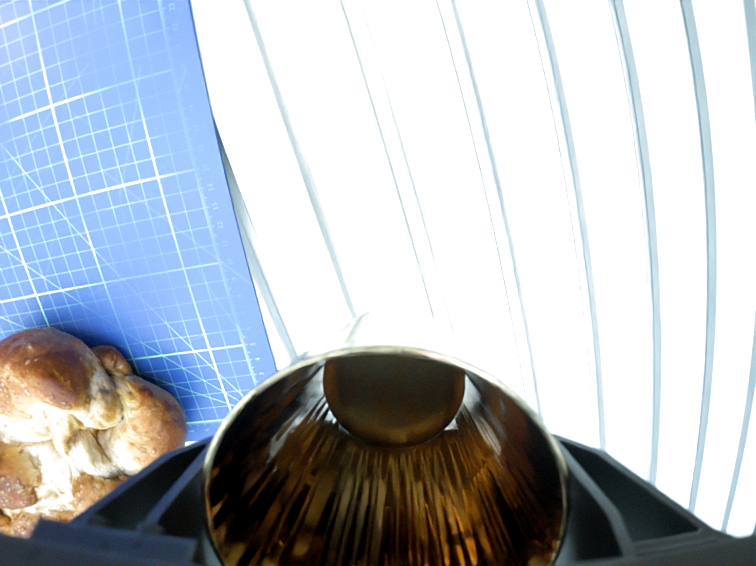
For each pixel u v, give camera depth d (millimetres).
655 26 212
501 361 286
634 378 295
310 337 277
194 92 220
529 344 289
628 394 300
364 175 242
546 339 281
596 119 232
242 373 282
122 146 229
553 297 270
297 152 239
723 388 302
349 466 166
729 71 219
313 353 93
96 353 259
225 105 226
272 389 113
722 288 271
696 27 212
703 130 241
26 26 201
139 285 259
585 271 278
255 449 120
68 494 252
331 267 261
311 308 270
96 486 244
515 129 234
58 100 218
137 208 242
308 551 122
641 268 265
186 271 257
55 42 206
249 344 275
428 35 216
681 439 319
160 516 77
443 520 137
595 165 241
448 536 130
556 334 280
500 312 273
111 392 252
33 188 235
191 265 255
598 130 234
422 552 128
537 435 97
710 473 337
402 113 230
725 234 257
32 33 203
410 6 210
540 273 264
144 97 220
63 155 229
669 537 78
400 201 248
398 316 140
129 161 232
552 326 278
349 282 277
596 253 260
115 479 253
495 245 258
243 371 282
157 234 248
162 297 262
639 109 235
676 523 84
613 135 235
